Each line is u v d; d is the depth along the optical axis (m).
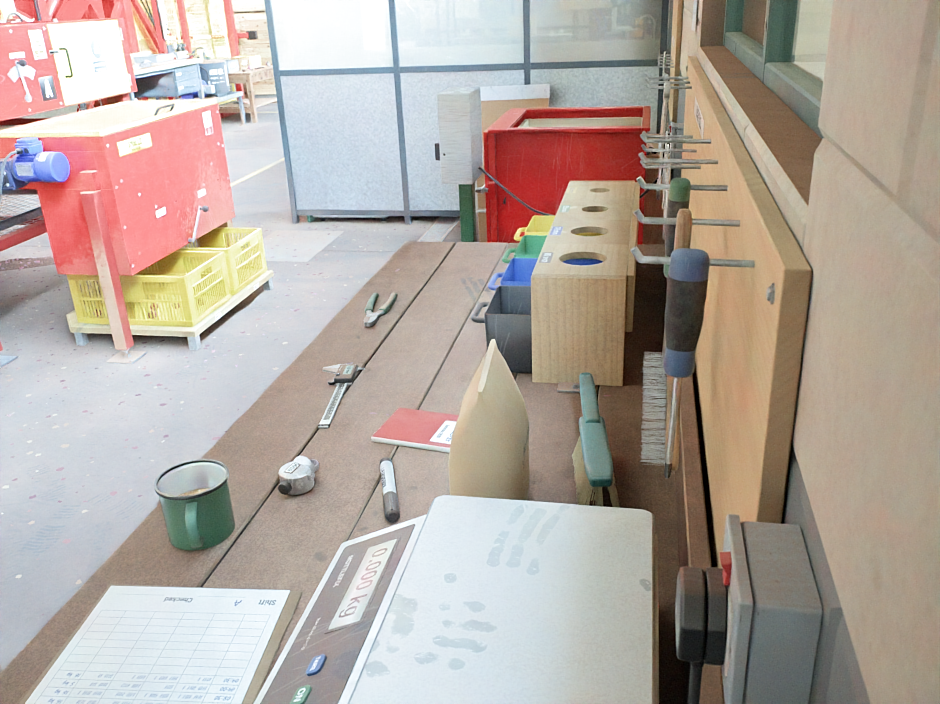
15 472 2.983
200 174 4.308
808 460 0.511
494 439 0.949
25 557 2.520
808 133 0.828
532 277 1.355
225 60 10.984
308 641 0.801
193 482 1.085
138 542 1.056
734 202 0.808
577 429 1.273
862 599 0.382
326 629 0.803
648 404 0.846
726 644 0.497
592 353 1.387
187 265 4.307
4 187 3.585
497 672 0.675
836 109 0.472
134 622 0.912
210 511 1.023
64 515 2.718
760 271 0.613
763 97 1.080
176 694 0.815
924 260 0.320
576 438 1.248
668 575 0.954
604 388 1.397
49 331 4.261
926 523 0.304
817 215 0.511
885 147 0.374
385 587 0.823
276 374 3.657
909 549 0.321
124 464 3.001
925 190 0.321
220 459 1.237
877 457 0.368
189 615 0.919
